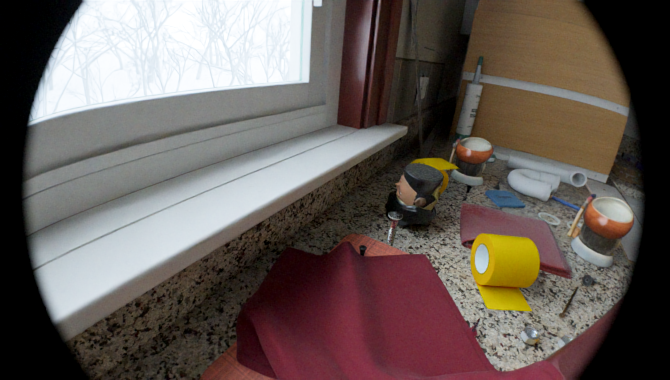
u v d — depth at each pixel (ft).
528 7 2.319
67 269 0.538
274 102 1.370
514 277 1.031
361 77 1.699
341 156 1.329
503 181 2.237
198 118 1.039
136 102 0.823
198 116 1.036
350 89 1.769
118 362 0.710
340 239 1.381
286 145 1.421
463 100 2.857
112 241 0.647
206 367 0.758
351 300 0.961
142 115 0.852
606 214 1.330
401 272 1.181
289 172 1.112
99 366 0.651
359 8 1.546
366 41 1.600
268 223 1.176
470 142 2.174
